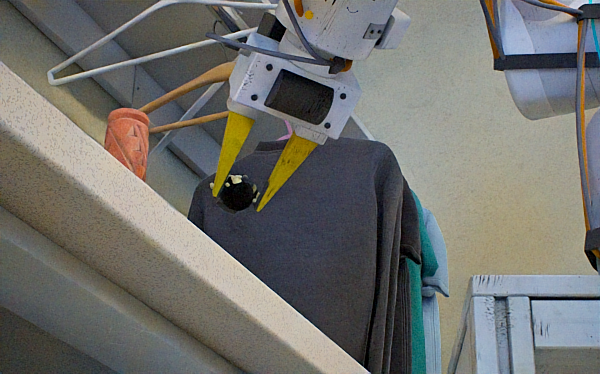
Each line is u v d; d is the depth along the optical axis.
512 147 2.258
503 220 2.199
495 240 2.188
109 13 1.968
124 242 0.758
